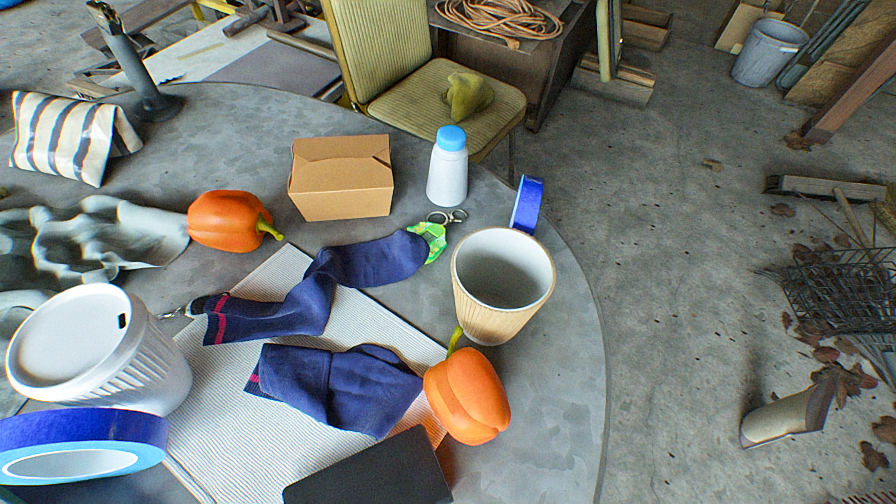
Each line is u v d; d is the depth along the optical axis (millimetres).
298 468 382
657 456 1116
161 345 351
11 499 340
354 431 397
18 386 290
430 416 417
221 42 1406
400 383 423
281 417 407
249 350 446
